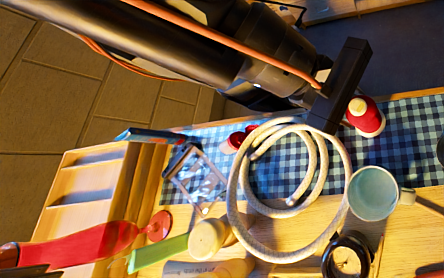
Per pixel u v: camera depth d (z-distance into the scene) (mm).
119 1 92
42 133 646
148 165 429
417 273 308
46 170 645
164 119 1021
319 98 178
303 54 182
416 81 1217
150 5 80
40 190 628
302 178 386
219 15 127
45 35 675
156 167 442
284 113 440
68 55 722
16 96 607
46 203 393
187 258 377
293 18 1421
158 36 103
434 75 1209
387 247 326
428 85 1195
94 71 786
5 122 583
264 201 386
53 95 678
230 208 321
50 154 658
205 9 116
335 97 173
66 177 423
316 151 399
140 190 408
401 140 376
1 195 562
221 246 304
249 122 448
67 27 84
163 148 460
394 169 362
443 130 368
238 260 320
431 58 1248
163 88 1034
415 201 333
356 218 348
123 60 376
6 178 573
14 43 613
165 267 377
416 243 321
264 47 150
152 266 384
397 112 394
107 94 817
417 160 354
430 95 394
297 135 415
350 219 349
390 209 296
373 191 350
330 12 1340
